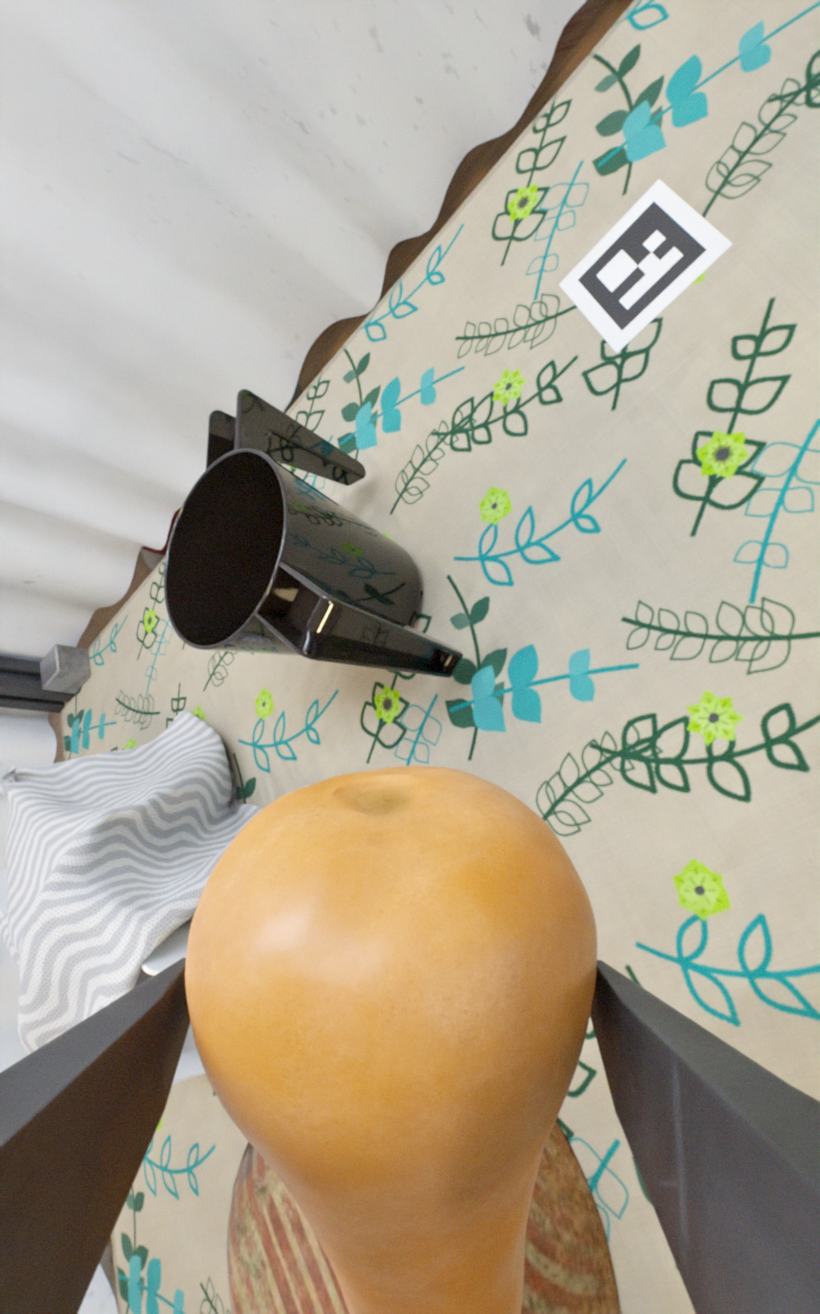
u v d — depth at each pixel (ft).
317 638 1.077
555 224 1.348
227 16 1.165
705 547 1.049
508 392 1.357
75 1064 0.266
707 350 1.099
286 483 1.094
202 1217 1.547
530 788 1.179
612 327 1.223
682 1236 0.276
